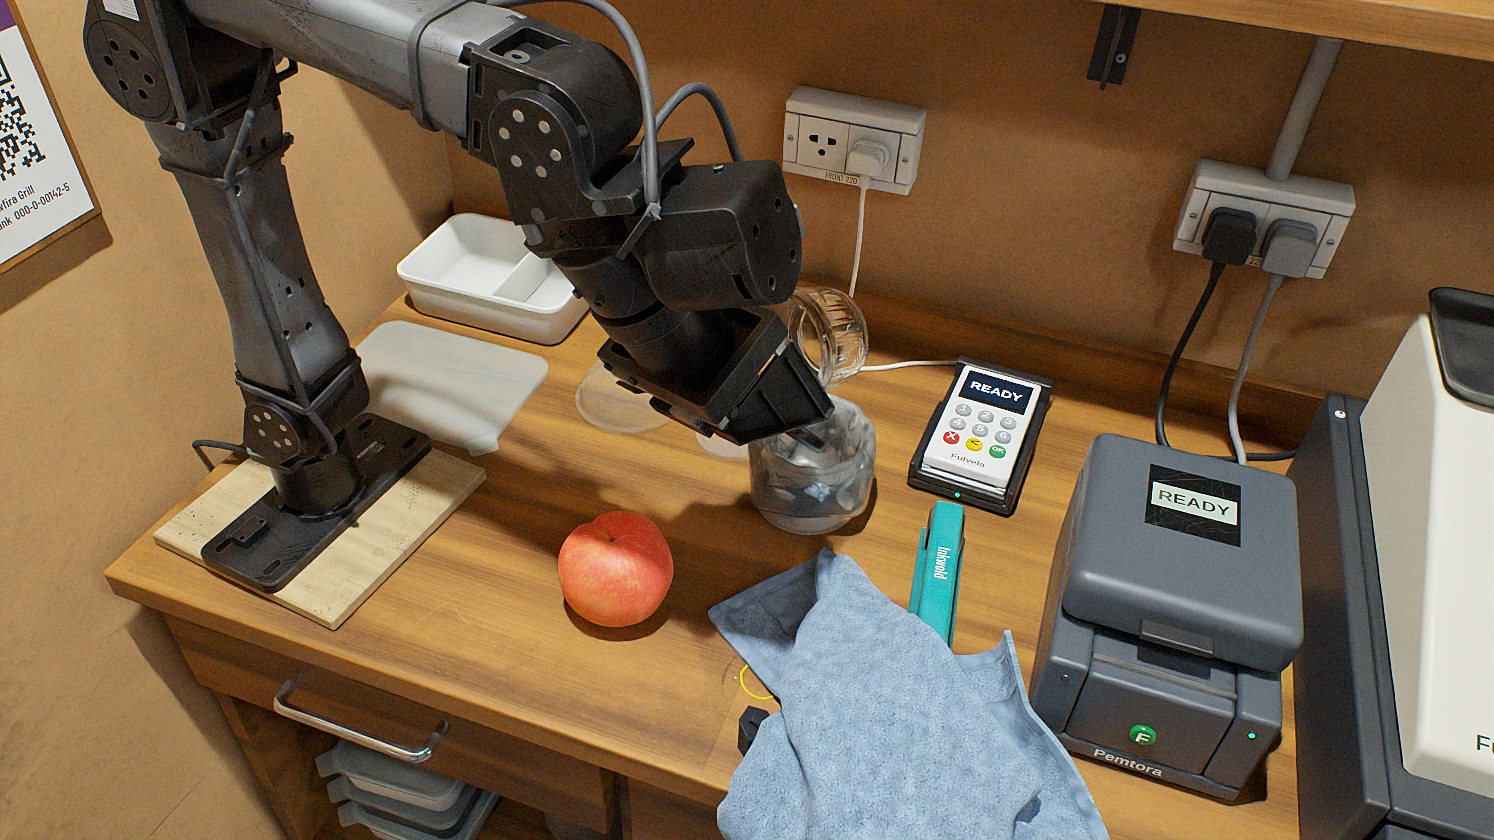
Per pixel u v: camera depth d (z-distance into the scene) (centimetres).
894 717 68.4
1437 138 81.2
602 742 71.5
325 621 77.0
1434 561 64.0
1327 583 74.7
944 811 64.1
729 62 97.2
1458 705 59.9
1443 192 83.4
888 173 94.5
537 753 78.2
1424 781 60.2
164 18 54.3
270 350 70.9
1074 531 71.1
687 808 75.6
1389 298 90.1
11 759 79.8
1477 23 57.0
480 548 84.1
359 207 102.9
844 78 94.4
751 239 50.3
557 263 55.0
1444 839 65.8
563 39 51.6
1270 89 83.1
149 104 58.5
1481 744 58.7
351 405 77.4
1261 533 68.9
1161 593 64.9
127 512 84.6
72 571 80.9
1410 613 64.7
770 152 101.5
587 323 107.0
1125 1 62.3
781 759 67.9
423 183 112.1
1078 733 69.9
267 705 89.6
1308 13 59.5
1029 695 73.2
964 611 80.9
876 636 74.4
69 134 70.4
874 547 85.6
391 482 86.7
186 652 88.5
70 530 79.8
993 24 87.1
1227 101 84.7
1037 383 96.9
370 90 54.6
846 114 92.4
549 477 90.3
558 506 87.8
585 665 76.1
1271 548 67.9
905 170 93.8
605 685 74.9
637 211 51.7
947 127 94.0
